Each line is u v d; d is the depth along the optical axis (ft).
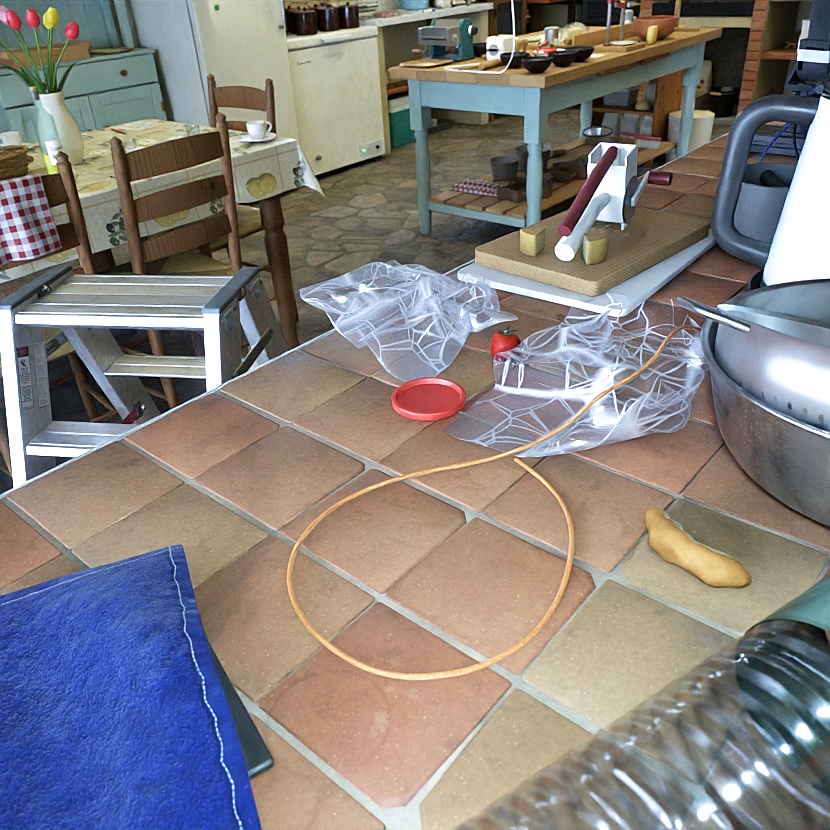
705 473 1.842
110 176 7.089
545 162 13.454
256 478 1.931
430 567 1.616
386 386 2.300
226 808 1.138
